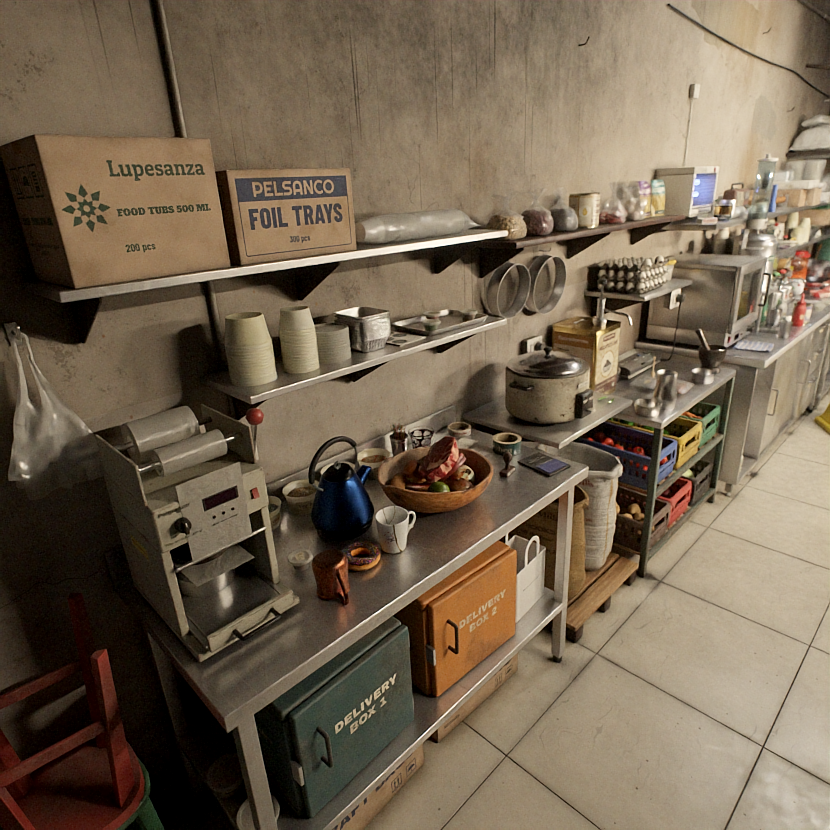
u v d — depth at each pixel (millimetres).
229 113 1427
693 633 2348
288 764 1367
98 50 1205
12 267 1185
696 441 2868
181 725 1661
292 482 1790
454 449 1714
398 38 1734
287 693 1358
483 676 1823
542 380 2124
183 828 1717
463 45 1925
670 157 3208
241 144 1467
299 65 1529
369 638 1512
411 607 1676
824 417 4159
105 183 1042
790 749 1858
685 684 2115
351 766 1500
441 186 2002
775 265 4545
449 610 1677
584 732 1951
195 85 1356
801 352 3807
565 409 2163
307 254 1387
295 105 1547
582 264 2797
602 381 2660
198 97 1367
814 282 4886
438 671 1716
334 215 1412
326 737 1342
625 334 3315
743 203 3479
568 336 2624
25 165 1025
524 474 1905
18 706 1393
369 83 1697
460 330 1870
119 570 1480
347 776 1497
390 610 1350
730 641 2298
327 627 1278
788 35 4091
